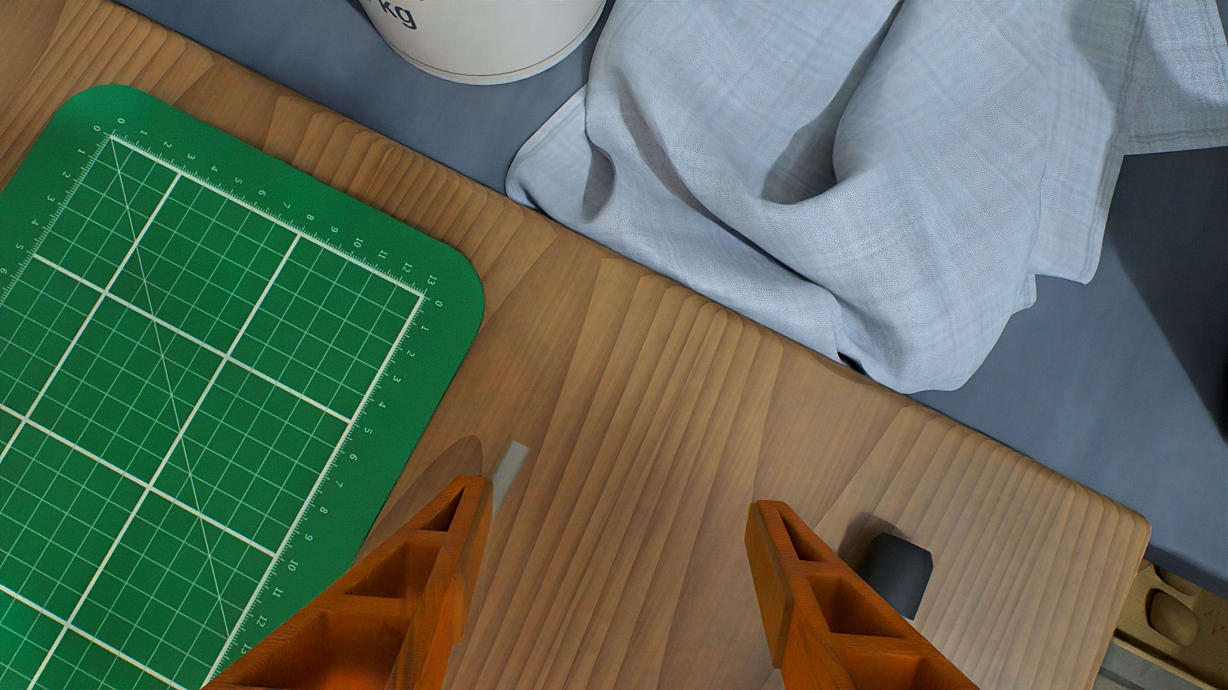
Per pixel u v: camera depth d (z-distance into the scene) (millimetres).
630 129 331
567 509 263
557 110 339
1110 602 260
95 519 258
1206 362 324
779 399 270
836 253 280
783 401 270
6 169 281
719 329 274
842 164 296
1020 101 318
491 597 259
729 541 262
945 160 309
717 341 273
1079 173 328
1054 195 323
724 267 289
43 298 270
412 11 285
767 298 283
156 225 274
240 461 261
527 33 304
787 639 87
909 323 285
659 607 258
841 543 262
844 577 90
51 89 286
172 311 269
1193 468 317
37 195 275
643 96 306
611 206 293
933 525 263
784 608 86
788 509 106
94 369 266
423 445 266
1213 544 312
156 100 281
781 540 97
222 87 286
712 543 262
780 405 270
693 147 298
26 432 262
